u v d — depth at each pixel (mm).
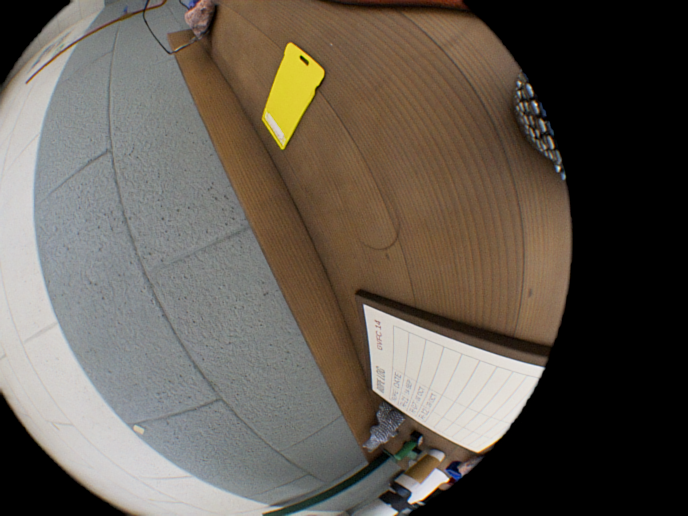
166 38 266
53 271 170
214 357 232
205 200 257
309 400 259
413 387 135
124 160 227
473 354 63
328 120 144
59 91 166
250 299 257
